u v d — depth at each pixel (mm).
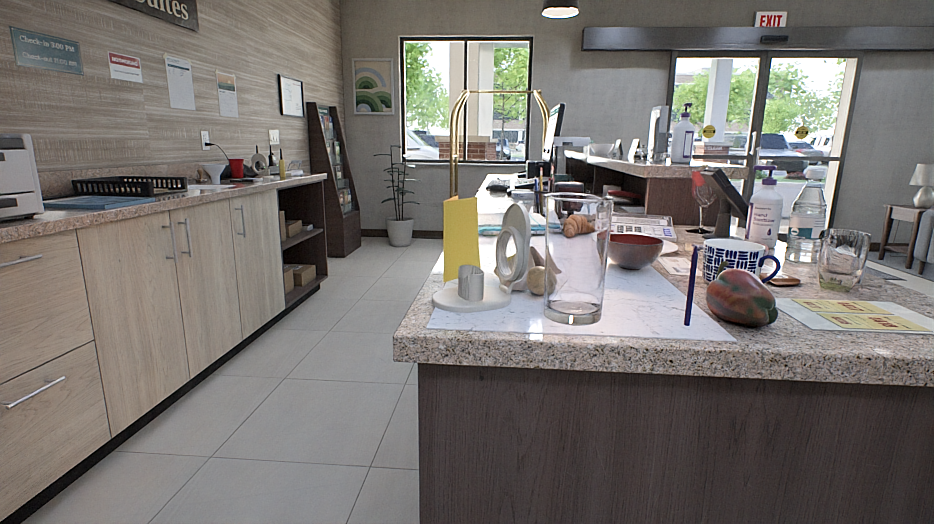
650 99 5244
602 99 5280
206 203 2187
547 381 654
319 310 3288
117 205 1691
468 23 5213
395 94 5433
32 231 1355
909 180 5227
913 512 656
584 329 659
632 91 5239
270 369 2436
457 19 5212
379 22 5278
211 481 1635
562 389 655
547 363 627
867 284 899
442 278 900
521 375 655
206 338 2216
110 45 2258
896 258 5064
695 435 655
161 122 2605
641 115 5287
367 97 5456
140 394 1819
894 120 5108
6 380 1324
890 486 650
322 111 4810
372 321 3102
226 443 1842
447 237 858
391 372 2422
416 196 5671
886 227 4899
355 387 2270
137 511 1499
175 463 1723
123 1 2301
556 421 666
